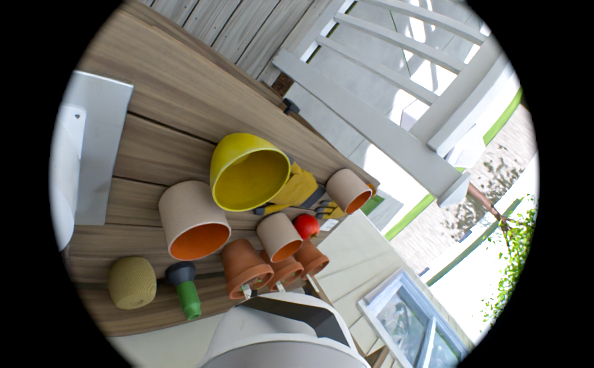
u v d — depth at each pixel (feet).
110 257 0.994
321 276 3.195
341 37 3.990
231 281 1.318
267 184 0.997
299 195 1.457
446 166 1.812
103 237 0.882
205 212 0.831
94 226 0.819
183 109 0.729
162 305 1.281
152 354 1.149
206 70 0.683
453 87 1.945
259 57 3.460
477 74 1.817
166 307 1.290
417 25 4.762
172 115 0.722
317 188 1.547
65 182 0.441
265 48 3.406
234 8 2.761
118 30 0.472
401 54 5.201
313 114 5.043
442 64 2.081
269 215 1.509
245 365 0.181
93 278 1.002
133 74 0.571
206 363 0.204
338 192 1.554
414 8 2.318
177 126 0.758
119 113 0.591
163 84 0.639
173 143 0.794
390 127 2.185
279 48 3.529
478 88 1.669
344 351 0.217
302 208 1.778
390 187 12.442
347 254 4.431
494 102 13.779
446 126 1.795
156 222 1.009
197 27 2.690
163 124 0.746
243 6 2.801
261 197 0.981
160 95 0.655
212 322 1.604
